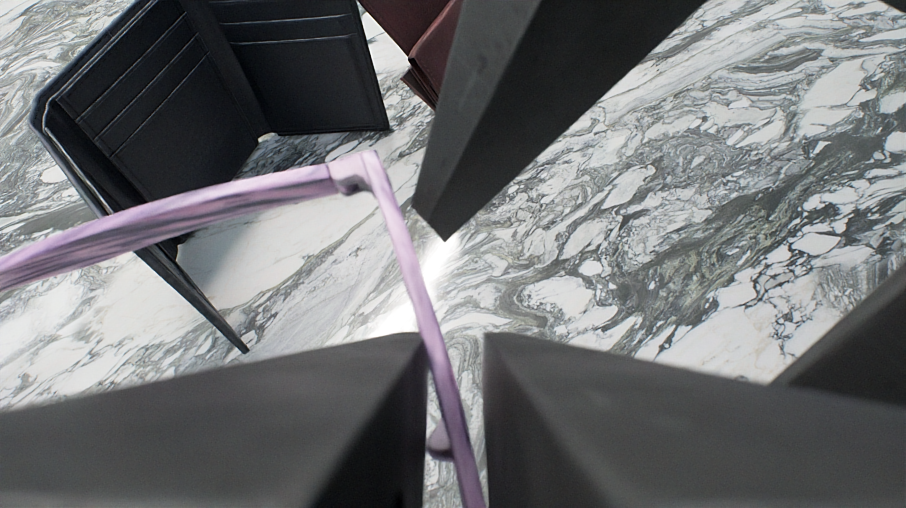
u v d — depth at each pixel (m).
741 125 0.308
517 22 0.084
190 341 0.279
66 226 0.326
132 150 0.258
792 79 0.321
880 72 0.316
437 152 0.100
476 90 0.092
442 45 0.280
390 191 0.101
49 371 0.279
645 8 0.100
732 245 0.273
